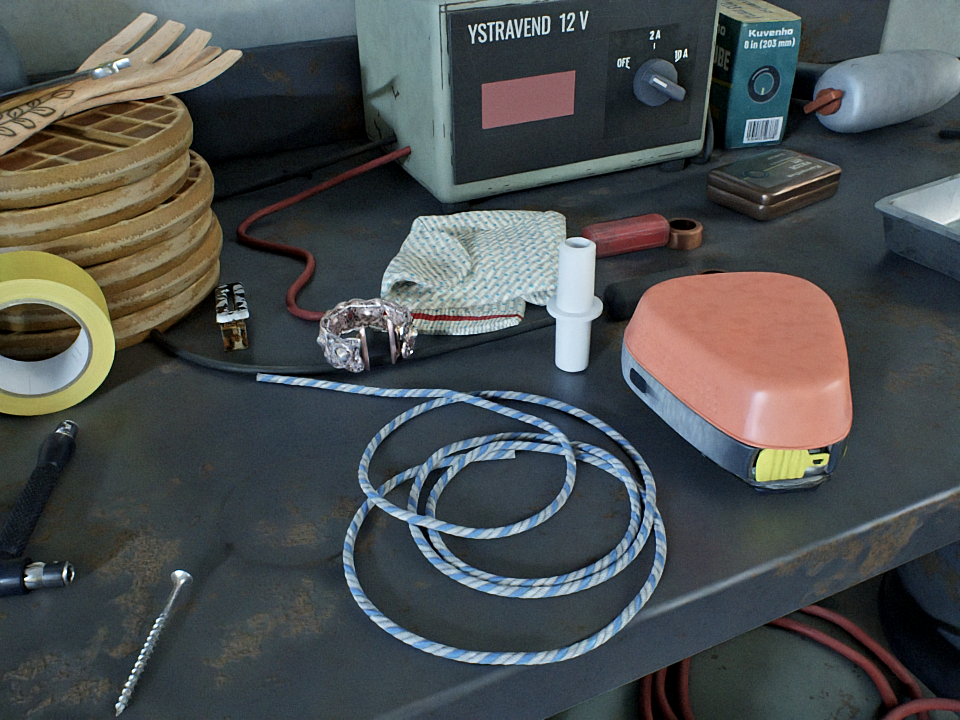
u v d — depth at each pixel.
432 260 0.568
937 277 0.579
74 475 0.425
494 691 0.327
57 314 0.498
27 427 0.459
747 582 0.365
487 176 0.656
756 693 1.152
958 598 1.257
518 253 0.569
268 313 0.555
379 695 0.318
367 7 0.698
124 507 0.405
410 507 0.394
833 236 0.634
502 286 0.550
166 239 0.516
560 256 0.459
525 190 0.718
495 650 0.334
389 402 0.471
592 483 0.413
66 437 0.432
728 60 0.758
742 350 0.401
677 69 0.680
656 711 1.132
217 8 0.746
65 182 0.467
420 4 0.600
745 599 0.371
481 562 0.372
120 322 0.515
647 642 0.355
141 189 0.500
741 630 0.382
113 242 0.490
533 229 0.595
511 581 0.357
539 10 0.609
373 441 0.435
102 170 0.477
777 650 1.209
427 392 0.467
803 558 0.375
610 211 0.679
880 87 0.778
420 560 0.374
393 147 0.723
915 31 1.092
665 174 0.742
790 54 0.752
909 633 1.378
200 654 0.335
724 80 0.770
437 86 0.612
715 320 0.424
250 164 0.781
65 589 0.364
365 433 0.449
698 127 0.716
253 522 0.395
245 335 0.528
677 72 0.681
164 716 0.312
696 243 0.619
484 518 0.395
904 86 0.789
